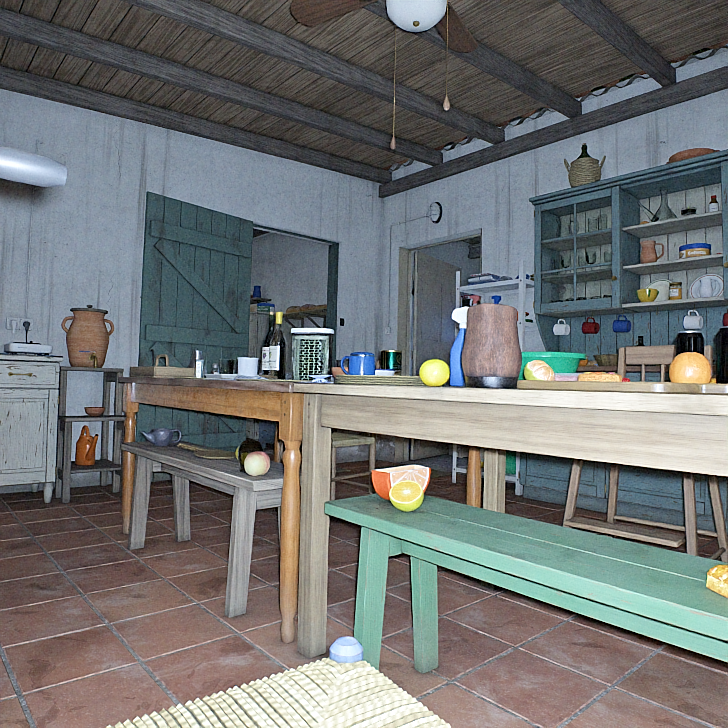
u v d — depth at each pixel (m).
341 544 2.592
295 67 3.480
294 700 0.530
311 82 3.678
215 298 4.273
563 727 1.206
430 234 5.080
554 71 3.562
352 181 5.336
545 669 1.466
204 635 1.620
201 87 3.479
